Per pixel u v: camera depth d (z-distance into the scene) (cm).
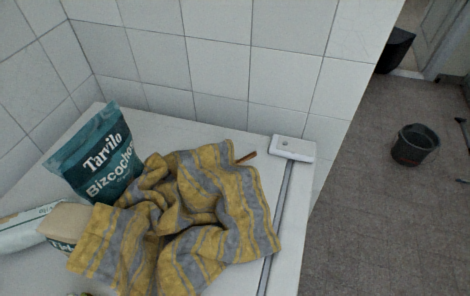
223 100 72.0
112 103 44.4
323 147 74.3
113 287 32.3
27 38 58.5
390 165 244.4
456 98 302.1
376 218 212.2
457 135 267.2
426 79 322.8
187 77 69.7
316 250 196.7
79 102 75.8
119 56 70.8
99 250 32.4
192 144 65.1
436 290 180.3
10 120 58.8
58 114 70.0
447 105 294.9
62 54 67.3
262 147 64.4
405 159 236.9
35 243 48.6
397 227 207.5
